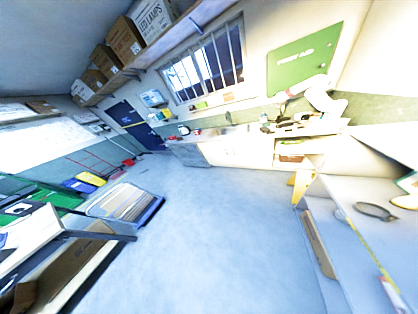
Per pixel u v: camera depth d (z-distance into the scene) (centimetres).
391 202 35.0
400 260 25.7
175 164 239.5
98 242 102.2
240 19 83.8
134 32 92.7
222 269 76.7
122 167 312.4
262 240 84.8
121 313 71.4
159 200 137.5
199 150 156.0
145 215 122.4
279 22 76.0
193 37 96.7
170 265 86.5
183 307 66.8
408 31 47.1
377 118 61.2
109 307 75.3
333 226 54.3
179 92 401.3
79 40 111.8
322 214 59.8
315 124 91.7
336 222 55.3
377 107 60.8
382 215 33.3
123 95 183.0
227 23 85.7
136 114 212.7
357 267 42.1
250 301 62.3
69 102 230.0
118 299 77.5
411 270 24.3
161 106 174.6
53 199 174.5
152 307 70.1
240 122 150.2
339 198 40.5
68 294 75.2
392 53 52.9
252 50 91.1
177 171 211.0
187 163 203.2
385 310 33.9
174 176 198.3
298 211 89.3
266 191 121.3
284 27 76.9
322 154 102.7
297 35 77.8
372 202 36.8
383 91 57.5
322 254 57.6
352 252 45.6
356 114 73.9
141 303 72.9
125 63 115.0
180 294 71.8
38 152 194.7
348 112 80.3
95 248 97.7
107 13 94.0
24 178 182.0
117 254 104.9
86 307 78.3
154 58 115.5
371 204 35.6
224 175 163.8
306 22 72.5
